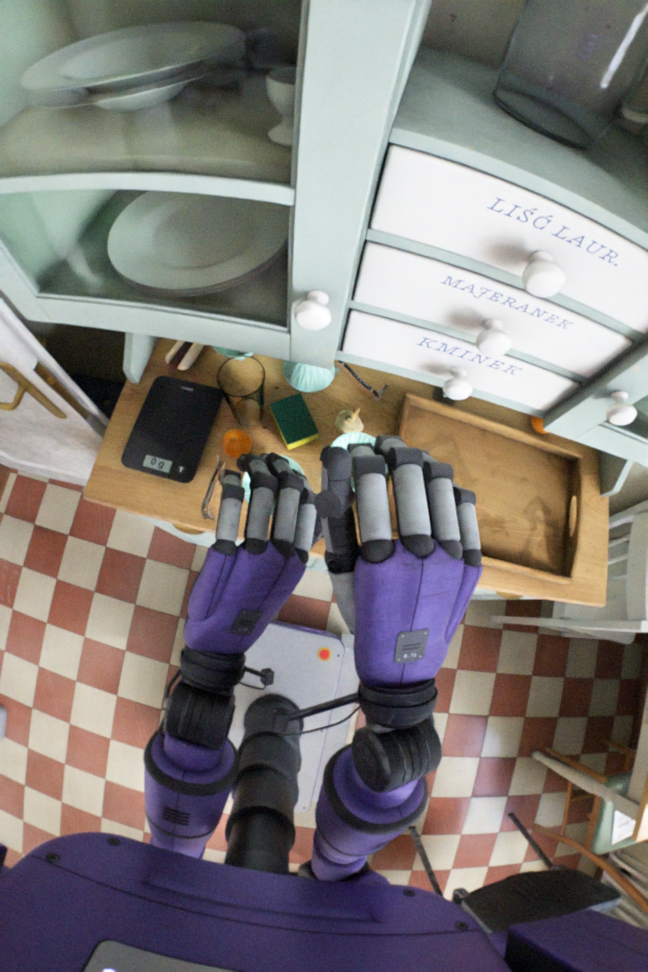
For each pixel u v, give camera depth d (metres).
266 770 0.702
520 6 0.202
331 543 0.366
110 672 1.368
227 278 0.413
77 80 0.184
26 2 0.163
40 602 1.384
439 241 0.270
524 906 0.740
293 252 0.290
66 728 1.265
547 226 0.230
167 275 0.409
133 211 0.429
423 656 0.378
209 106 0.258
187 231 0.448
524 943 0.234
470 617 1.650
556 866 0.973
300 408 0.793
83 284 0.426
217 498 0.754
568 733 1.563
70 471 1.347
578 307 0.298
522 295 0.302
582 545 0.847
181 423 0.764
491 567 0.800
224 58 0.233
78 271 0.430
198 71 0.221
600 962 0.170
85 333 0.990
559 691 1.613
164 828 0.417
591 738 1.569
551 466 0.878
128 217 0.425
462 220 0.246
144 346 0.770
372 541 0.341
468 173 0.208
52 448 1.060
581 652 1.678
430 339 0.389
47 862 0.221
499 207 0.227
